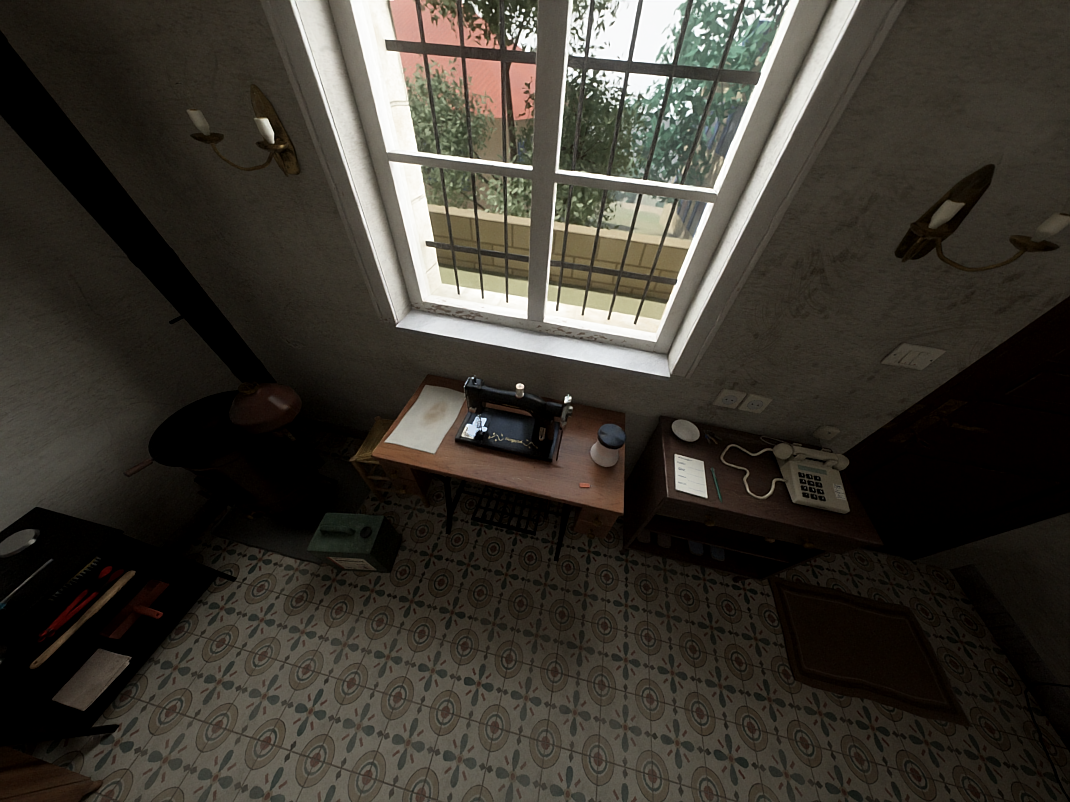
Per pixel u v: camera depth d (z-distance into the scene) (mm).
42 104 714
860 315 870
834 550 1073
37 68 858
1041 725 1280
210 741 1104
